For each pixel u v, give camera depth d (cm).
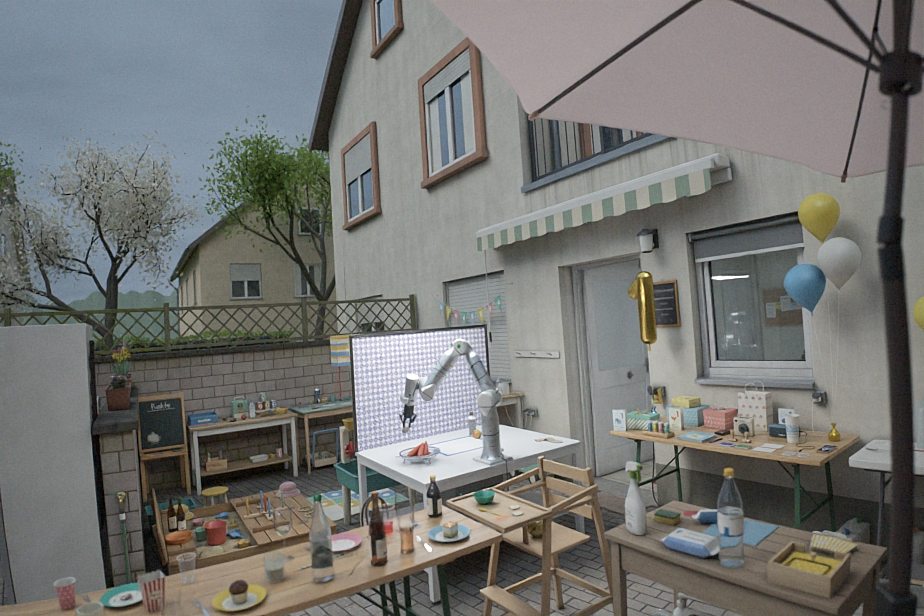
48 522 282.6
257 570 189.7
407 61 787.2
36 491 280.8
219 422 579.7
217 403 610.3
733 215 370.0
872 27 146.1
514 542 251.5
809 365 336.9
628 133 676.0
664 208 419.6
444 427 442.0
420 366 433.5
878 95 170.6
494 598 245.6
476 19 161.2
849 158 208.0
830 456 267.9
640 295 410.9
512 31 168.5
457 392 452.2
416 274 779.6
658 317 426.9
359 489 393.4
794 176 331.4
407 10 784.1
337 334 711.1
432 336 442.4
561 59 187.5
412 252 788.6
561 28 169.2
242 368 629.7
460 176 671.8
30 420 283.0
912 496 93.9
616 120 220.0
